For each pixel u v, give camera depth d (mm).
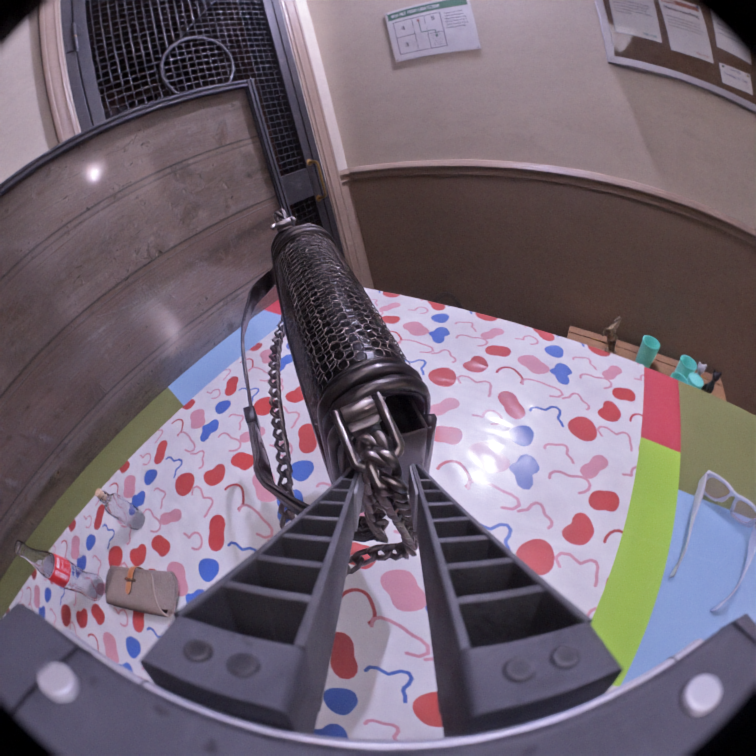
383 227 1312
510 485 356
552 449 376
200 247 619
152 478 461
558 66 474
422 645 238
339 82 875
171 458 490
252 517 387
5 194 200
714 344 659
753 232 340
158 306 585
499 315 1271
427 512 84
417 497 101
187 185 529
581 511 302
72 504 429
